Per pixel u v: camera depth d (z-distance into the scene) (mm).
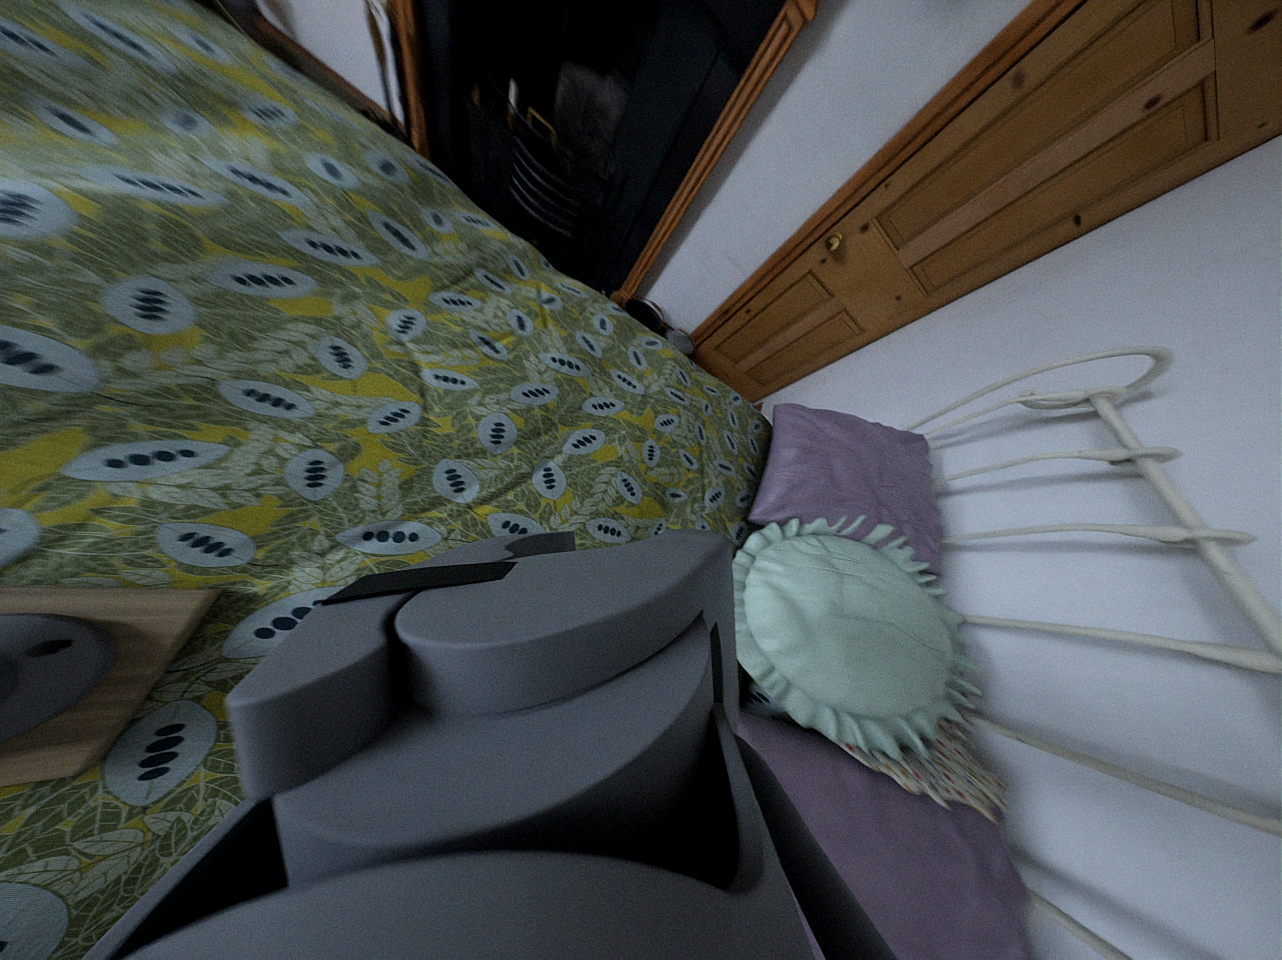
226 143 344
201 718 214
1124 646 465
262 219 332
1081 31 666
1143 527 427
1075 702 468
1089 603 514
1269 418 491
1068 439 669
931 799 366
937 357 1091
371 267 388
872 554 561
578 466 446
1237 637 406
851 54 765
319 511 285
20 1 285
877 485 620
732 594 87
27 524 207
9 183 243
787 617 463
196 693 216
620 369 570
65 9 302
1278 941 303
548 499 404
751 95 847
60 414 227
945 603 657
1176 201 800
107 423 238
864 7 706
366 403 338
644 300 1559
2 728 168
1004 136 819
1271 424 486
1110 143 789
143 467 240
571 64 1012
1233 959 311
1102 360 710
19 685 170
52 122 279
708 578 63
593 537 418
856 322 1381
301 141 393
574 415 475
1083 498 595
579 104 1079
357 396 336
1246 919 317
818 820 332
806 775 364
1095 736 439
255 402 291
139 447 244
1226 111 706
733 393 808
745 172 1017
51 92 282
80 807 185
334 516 290
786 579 503
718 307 1472
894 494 611
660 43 898
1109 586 509
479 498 363
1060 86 732
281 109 390
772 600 483
